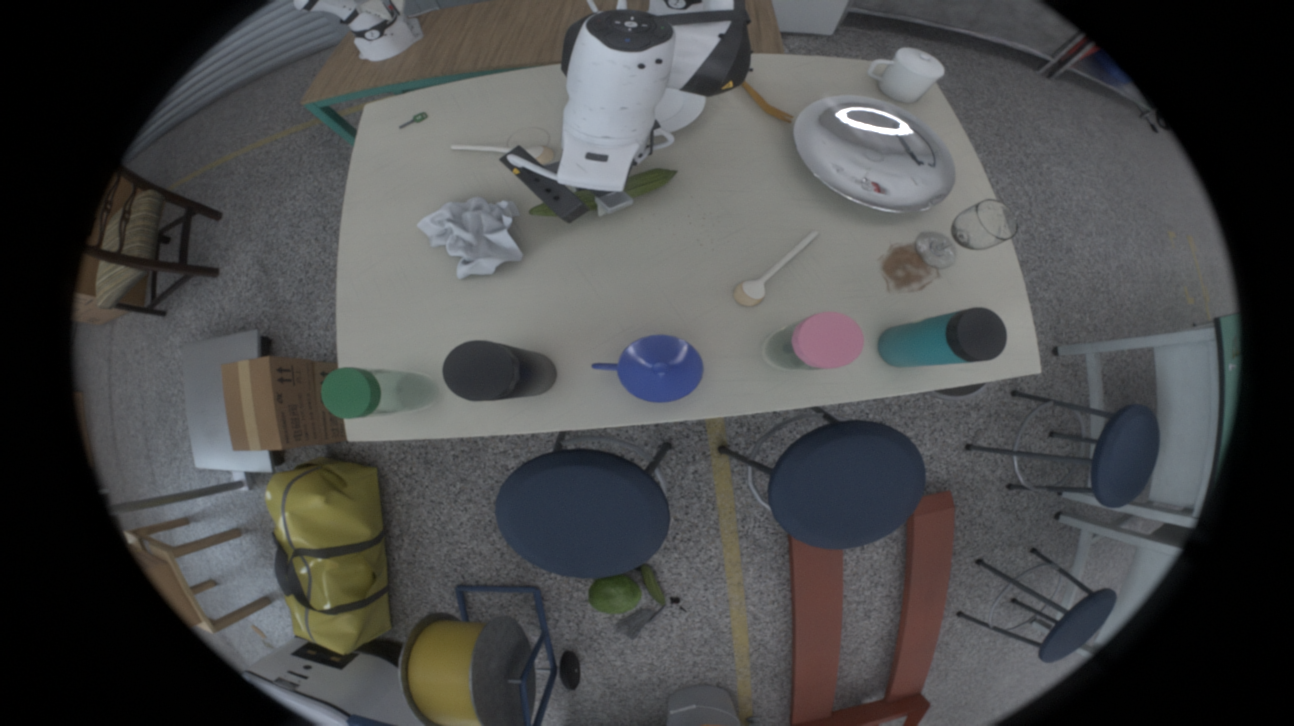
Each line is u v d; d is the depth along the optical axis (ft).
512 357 1.282
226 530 4.030
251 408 3.038
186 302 4.337
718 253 1.880
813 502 2.701
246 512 4.069
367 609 3.368
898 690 3.582
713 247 1.883
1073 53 3.677
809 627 3.721
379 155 1.938
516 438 4.194
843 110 1.843
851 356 1.329
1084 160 4.572
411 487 4.137
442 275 1.872
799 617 3.736
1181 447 2.338
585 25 0.904
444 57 2.688
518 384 1.340
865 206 1.906
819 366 1.361
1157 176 4.616
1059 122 4.639
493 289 1.865
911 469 2.719
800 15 4.151
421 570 4.043
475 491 4.140
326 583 3.076
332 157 4.513
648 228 1.891
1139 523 4.014
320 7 1.738
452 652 2.585
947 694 3.786
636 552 2.670
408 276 1.872
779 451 4.184
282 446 3.020
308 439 3.387
